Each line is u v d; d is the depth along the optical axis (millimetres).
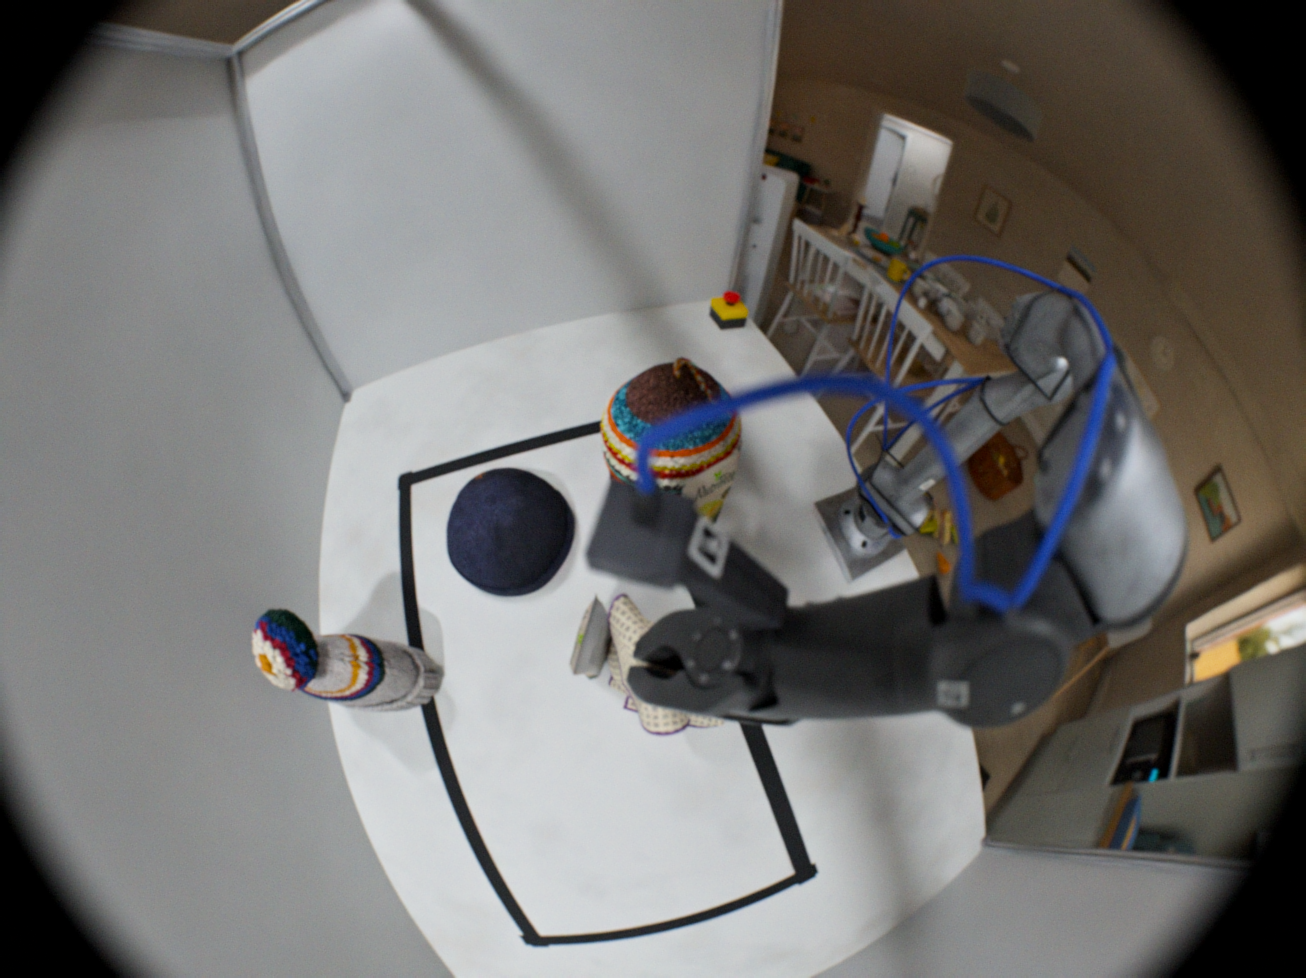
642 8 202
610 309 844
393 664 328
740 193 645
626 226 666
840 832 313
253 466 339
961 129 1078
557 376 733
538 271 695
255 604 284
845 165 2868
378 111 235
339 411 667
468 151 407
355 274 501
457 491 590
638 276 787
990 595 74
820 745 399
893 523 494
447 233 537
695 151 537
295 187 253
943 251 2299
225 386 259
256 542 322
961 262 2147
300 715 286
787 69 2082
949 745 360
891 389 84
